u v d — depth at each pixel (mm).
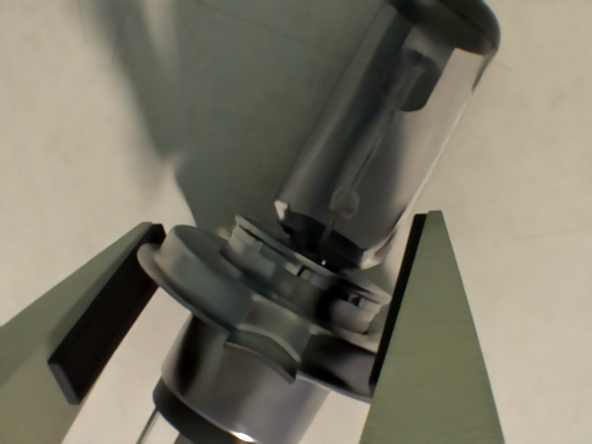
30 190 124
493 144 108
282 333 81
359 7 106
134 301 100
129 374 130
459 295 75
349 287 88
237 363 88
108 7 113
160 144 118
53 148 121
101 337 92
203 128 116
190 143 117
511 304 114
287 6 108
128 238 105
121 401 132
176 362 93
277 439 91
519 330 115
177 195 119
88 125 119
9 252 128
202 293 83
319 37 108
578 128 105
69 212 124
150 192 120
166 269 88
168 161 118
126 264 100
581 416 117
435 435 57
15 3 116
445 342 68
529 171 108
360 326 93
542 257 111
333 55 109
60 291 94
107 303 93
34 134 121
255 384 88
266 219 118
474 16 88
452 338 69
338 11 107
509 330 115
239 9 109
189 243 88
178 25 112
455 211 112
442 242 86
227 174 117
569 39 102
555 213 109
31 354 81
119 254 101
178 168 118
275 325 81
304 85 111
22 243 127
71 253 126
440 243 86
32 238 127
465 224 112
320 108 111
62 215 124
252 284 84
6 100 121
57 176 122
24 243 127
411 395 63
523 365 116
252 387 88
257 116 113
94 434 136
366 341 88
